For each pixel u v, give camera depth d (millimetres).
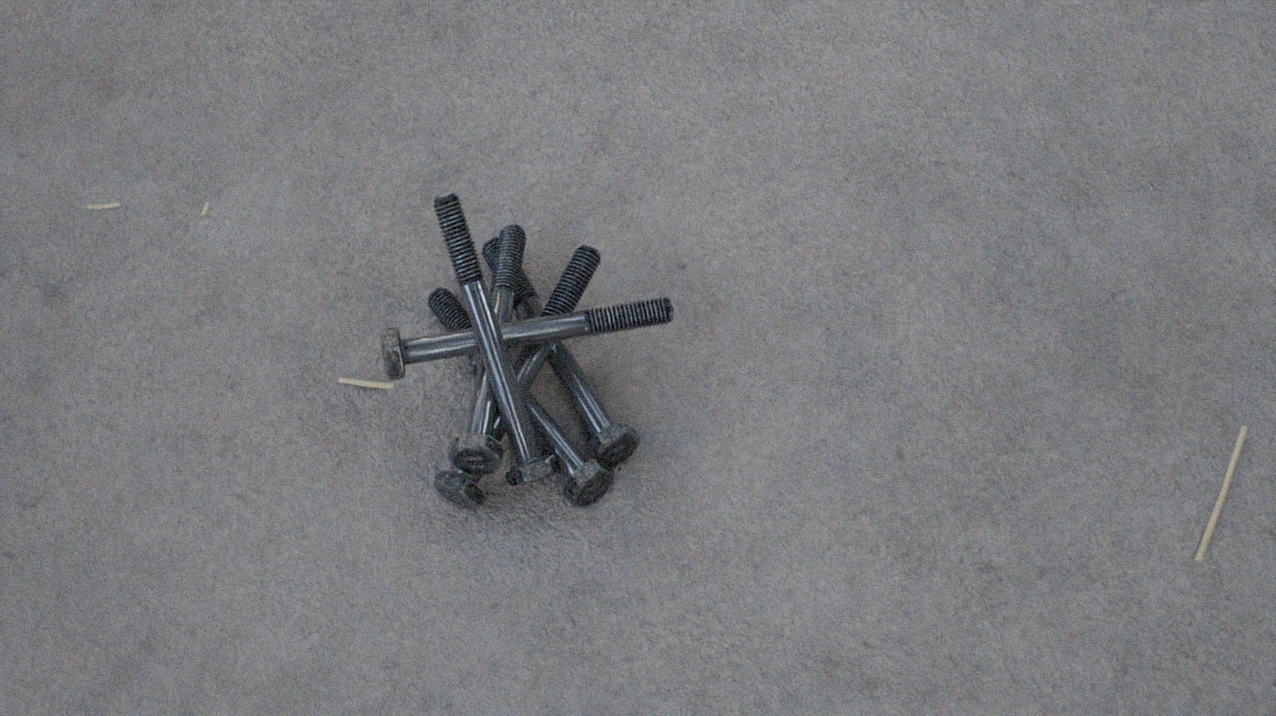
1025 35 893
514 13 911
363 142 882
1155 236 842
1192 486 789
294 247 859
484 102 889
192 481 809
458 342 795
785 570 780
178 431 820
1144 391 809
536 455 789
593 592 780
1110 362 816
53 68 909
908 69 887
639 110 883
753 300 836
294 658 772
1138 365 814
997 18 898
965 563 778
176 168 880
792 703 755
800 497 794
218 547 795
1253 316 822
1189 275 833
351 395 824
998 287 834
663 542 788
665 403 816
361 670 769
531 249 853
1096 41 890
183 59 908
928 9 902
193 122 891
